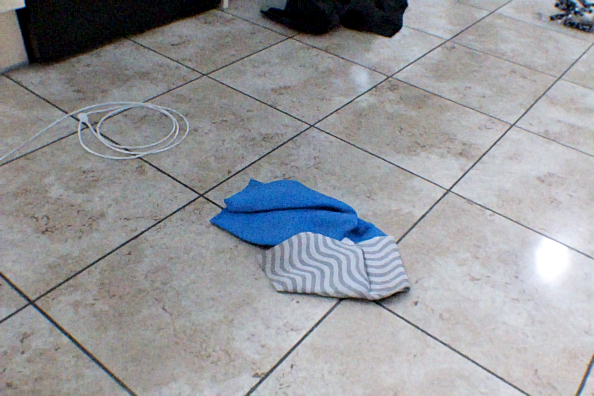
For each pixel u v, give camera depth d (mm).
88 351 724
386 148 1144
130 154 1065
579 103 1359
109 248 868
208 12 1642
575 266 911
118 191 977
